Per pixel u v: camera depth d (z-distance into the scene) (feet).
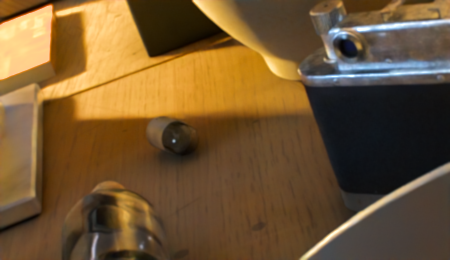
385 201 0.606
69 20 2.727
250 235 1.451
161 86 2.075
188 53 2.200
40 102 2.175
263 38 1.768
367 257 0.635
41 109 2.152
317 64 1.360
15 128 2.031
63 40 2.586
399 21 1.238
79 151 1.926
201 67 2.092
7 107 2.157
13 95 2.213
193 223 1.537
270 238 1.426
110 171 1.801
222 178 1.632
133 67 2.232
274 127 1.730
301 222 1.435
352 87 1.304
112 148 1.886
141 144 1.857
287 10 1.688
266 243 1.418
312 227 1.413
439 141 1.268
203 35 2.229
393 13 1.262
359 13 1.309
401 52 1.252
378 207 0.608
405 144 1.301
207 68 2.076
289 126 1.714
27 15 2.771
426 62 1.239
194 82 2.033
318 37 1.731
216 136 1.778
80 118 2.073
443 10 1.205
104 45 2.437
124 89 2.133
